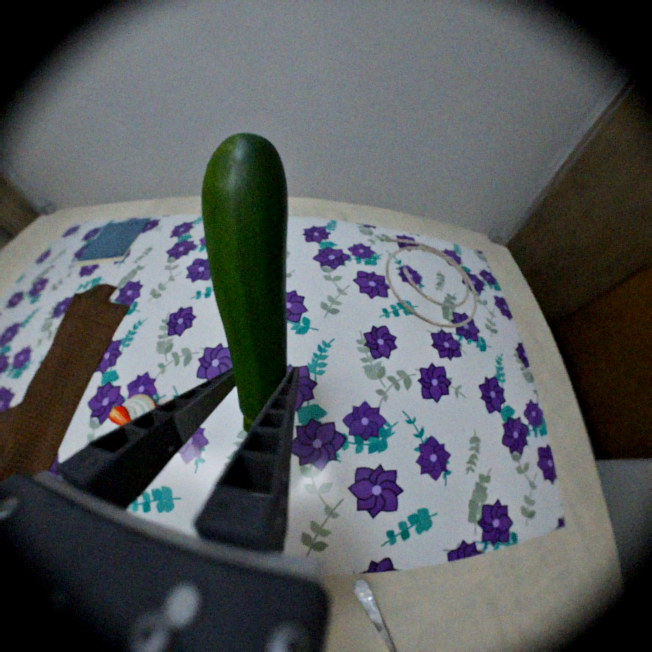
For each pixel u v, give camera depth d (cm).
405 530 23.1
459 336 40.4
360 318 39.8
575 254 81.1
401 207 60.3
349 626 16.3
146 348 31.9
